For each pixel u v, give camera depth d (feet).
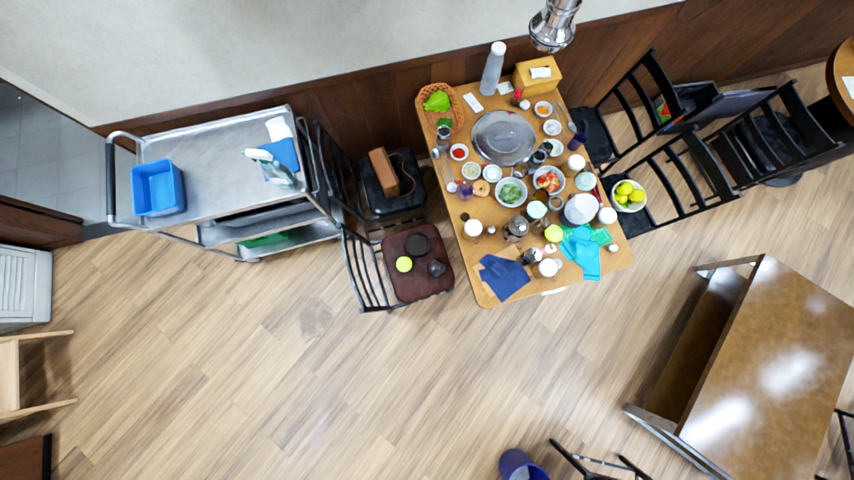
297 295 6.717
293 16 3.555
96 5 2.958
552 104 5.273
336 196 4.499
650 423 5.443
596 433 6.125
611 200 5.530
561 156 5.028
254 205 4.254
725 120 8.084
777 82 8.433
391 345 6.485
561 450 5.583
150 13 3.142
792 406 4.981
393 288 5.330
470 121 5.168
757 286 5.481
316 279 6.815
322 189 5.542
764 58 7.559
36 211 6.206
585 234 4.670
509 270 4.448
